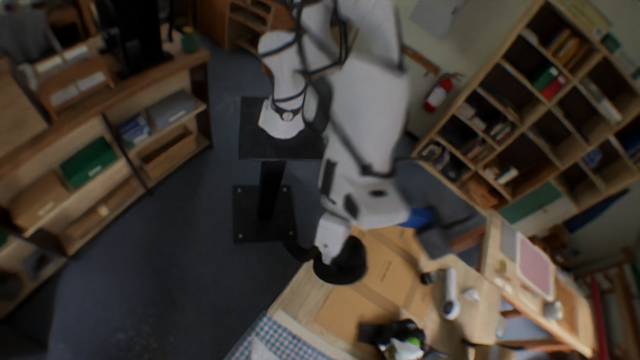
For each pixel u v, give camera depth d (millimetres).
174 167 1456
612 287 1397
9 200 556
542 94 1378
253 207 1595
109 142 1004
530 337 1555
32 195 618
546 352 1460
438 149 2316
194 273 1216
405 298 682
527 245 1030
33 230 614
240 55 2622
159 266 1154
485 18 1532
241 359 452
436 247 257
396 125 250
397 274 728
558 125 1610
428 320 656
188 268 1219
